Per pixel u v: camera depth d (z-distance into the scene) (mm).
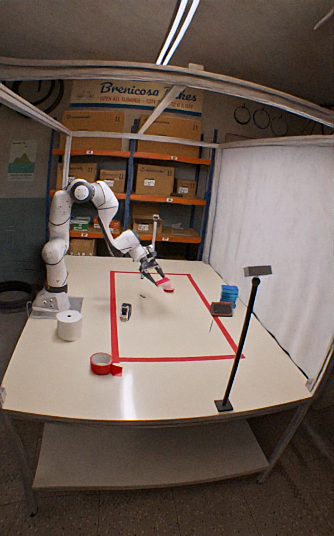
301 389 1099
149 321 1578
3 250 3268
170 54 2170
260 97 636
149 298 1852
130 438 1396
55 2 1534
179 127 2763
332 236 1092
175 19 1559
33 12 1649
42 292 1508
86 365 1152
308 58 1880
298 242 1364
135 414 928
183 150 2849
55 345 1246
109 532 1034
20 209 3159
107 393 1012
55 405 894
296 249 1380
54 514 1070
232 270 2159
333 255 1088
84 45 2099
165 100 970
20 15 1699
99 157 3153
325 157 1111
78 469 1120
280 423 1819
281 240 1502
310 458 1472
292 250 1413
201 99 3105
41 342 1245
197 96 3084
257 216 1786
